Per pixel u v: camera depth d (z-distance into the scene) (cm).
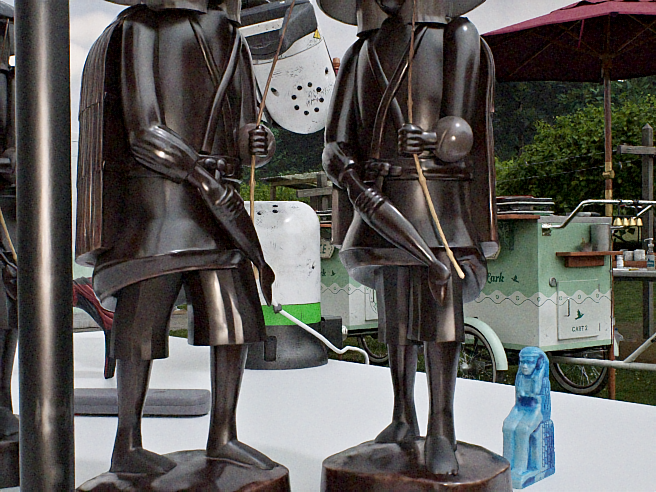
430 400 58.1
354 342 854.7
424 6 57.2
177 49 53.2
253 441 82.6
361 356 756.3
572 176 1185.2
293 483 67.8
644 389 558.5
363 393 108.7
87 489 54.2
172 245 52.3
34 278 29.3
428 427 58.4
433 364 57.4
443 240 56.5
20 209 29.5
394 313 61.9
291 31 87.4
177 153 51.0
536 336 472.5
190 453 57.8
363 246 58.8
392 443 60.3
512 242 485.0
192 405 93.9
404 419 63.6
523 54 560.2
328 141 61.0
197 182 52.1
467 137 55.5
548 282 475.3
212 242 53.8
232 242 54.7
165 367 134.8
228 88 55.1
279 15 94.5
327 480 59.1
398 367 63.2
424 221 57.3
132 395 55.6
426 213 57.3
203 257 53.3
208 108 54.2
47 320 29.3
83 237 52.4
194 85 53.6
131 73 51.4
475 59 57.1
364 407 99.3
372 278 64.1
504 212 492.8
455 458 56.4
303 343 132.4
